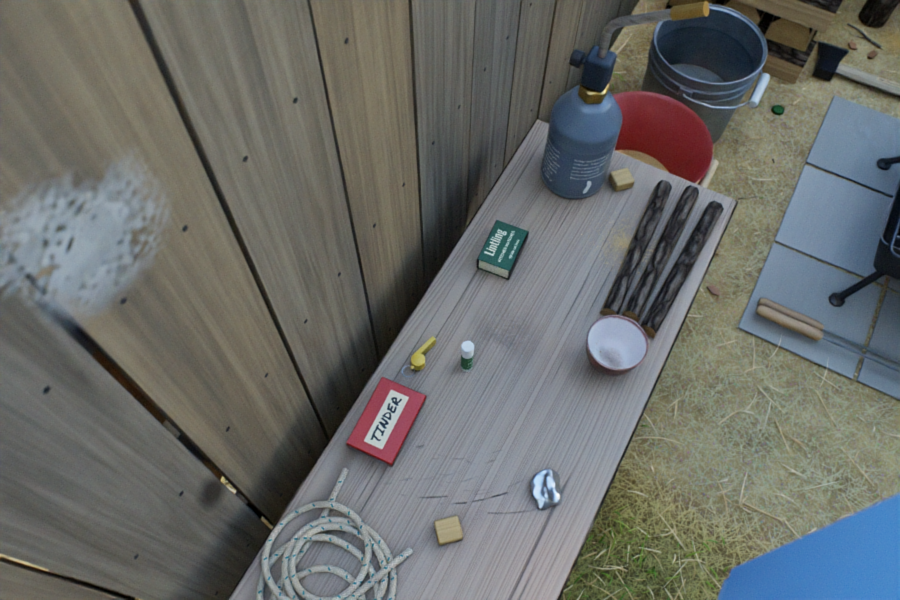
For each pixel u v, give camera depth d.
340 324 0.988
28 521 0.565
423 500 0.926
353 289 0.974
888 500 0.370
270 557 0.888
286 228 0.731
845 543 0.395
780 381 1.485
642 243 1.077
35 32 0.386
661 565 1.320
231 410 0.802
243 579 0.883
